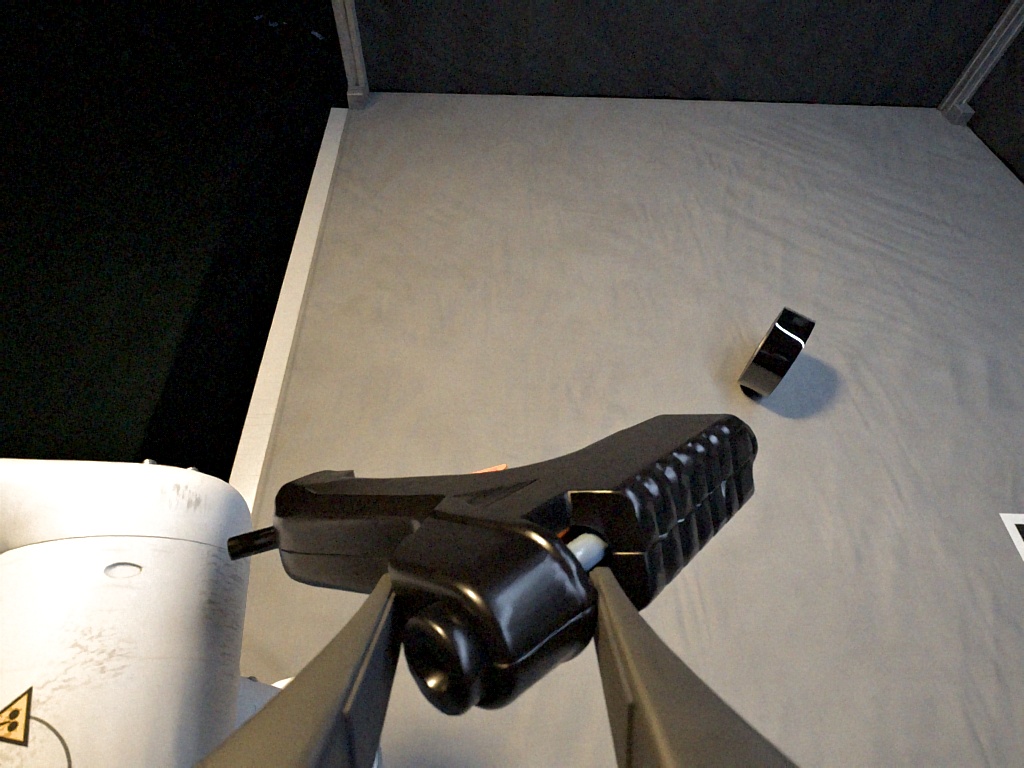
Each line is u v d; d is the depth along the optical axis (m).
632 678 0.088
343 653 0.096
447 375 0.623
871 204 0.860
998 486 0.578
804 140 0.960
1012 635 0.490
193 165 2.282
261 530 0.187
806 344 0.681
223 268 1.945
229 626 0.217
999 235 0.833
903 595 0.506
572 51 0.940
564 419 0.597
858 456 0.590
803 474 0.574
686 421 0.185
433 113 0.943
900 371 0.664
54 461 0.211
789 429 0.606
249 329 1.791
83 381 1.640
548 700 0.441
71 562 0.189
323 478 0.196
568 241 0.768
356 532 0.158
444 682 0.102
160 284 1.885
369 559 0.157
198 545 0.215
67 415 1.571
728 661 0.465
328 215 0.773
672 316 0.696
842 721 0.443
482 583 0.103
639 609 0.133
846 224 0.827
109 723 0.169
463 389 0.613
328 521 0.163
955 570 0.522
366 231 0.757
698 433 0.168
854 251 0.791
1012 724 0.448
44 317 1.773
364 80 0.929
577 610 0.109
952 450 0.601
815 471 0.577
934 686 0.462
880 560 0.524
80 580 0.186
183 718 0.184
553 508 0.132
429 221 0.777
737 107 1.014
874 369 0.663
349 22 0.853
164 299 1.846
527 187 0.836
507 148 0.894
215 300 1.856
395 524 0.150
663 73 0.987
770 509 0.549
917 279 0.763
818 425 0.611
